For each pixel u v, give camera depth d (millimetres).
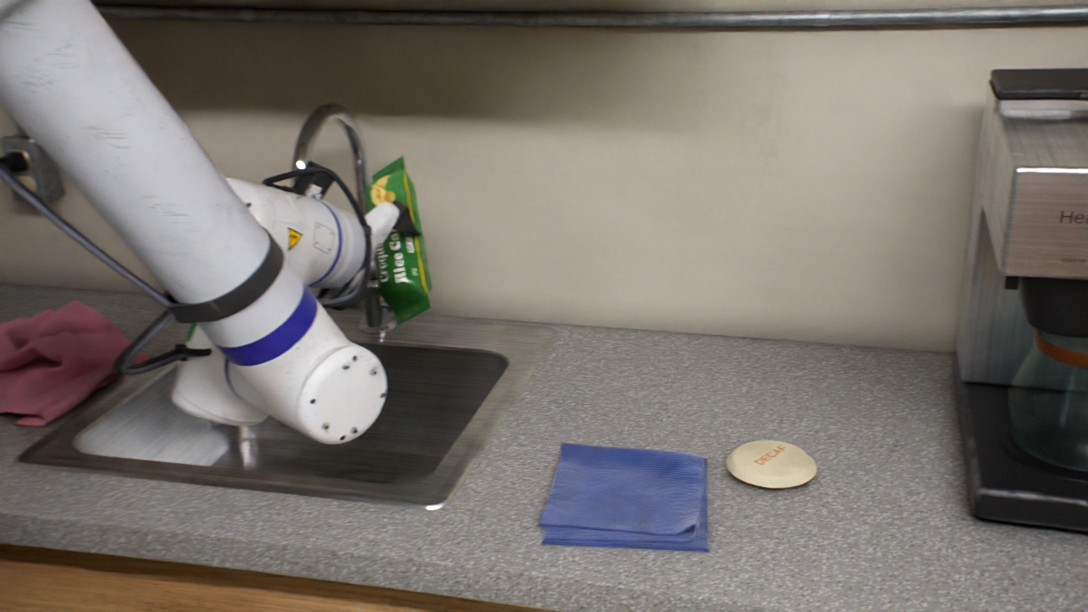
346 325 1745
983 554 1158
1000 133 1198
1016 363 1378
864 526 1206
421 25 1614
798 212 1575
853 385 1507
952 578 1123
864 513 1228
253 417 1219
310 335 1067
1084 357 1162
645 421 1432
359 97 1679
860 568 1139
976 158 1491
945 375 1527
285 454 1734
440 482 1307
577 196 1649
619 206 1638
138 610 1355
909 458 1331
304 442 1765
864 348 1612
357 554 1192
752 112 1540
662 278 1662
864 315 1606
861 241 1568
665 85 1556
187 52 1724
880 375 1532
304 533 1227
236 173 1779
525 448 1378
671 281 1660
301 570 1219
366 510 1263
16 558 1372
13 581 1387
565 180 1644
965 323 1390
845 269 1588
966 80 1460
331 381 1084
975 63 1450
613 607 1133
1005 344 1373
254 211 1146
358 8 1629
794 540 1185
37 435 1458
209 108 1749
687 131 1572
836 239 1576
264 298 1021
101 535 1271
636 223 1641
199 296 999
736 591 1109
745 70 1522
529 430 1420
